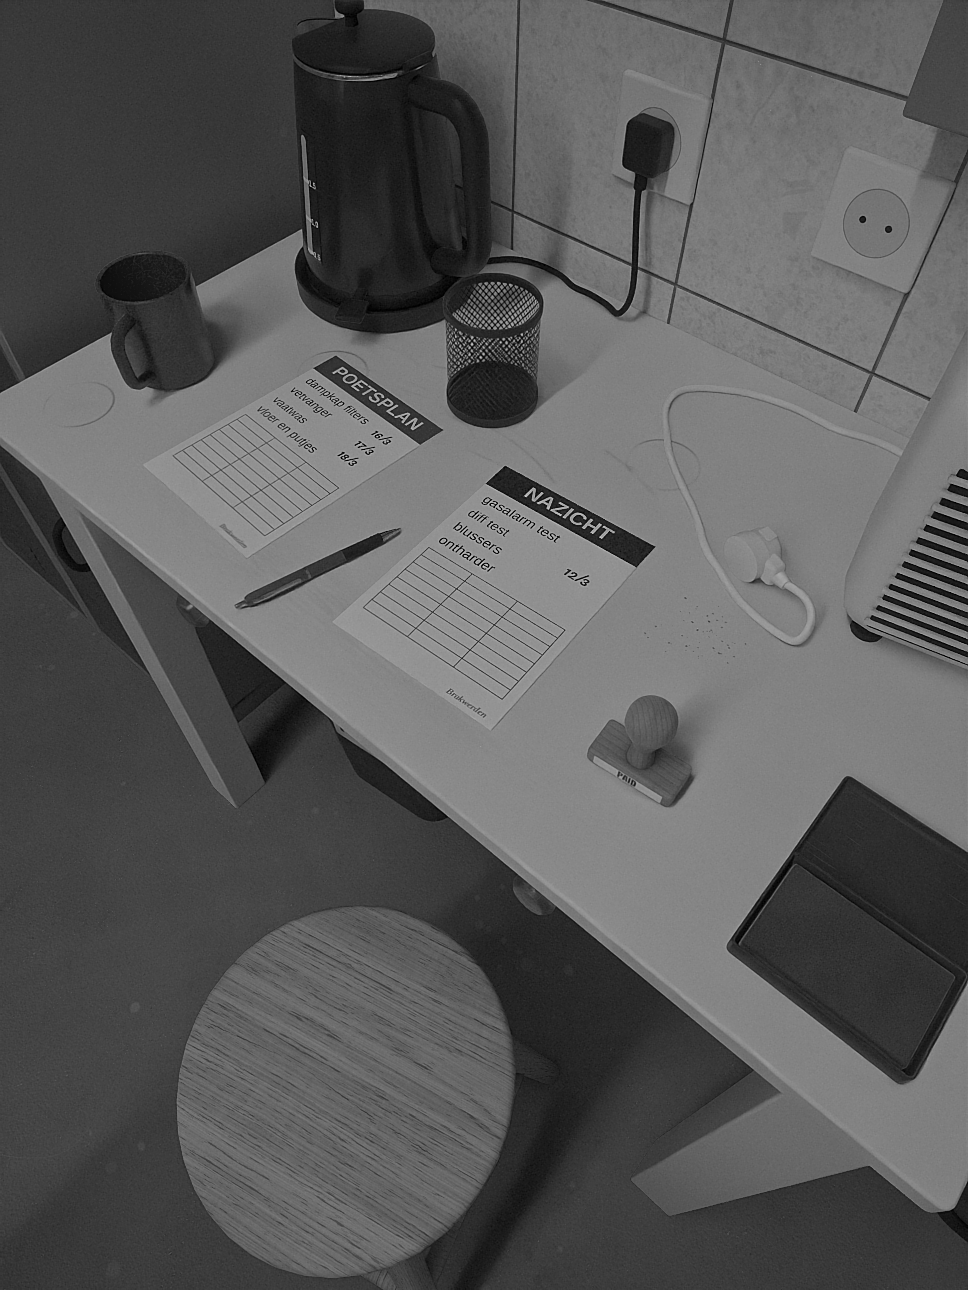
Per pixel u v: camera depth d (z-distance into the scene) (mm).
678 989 491
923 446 501
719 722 591
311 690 607
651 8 676
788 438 755
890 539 546
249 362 817
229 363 816
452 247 830
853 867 528
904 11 570
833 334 744
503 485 721
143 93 787
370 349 828
